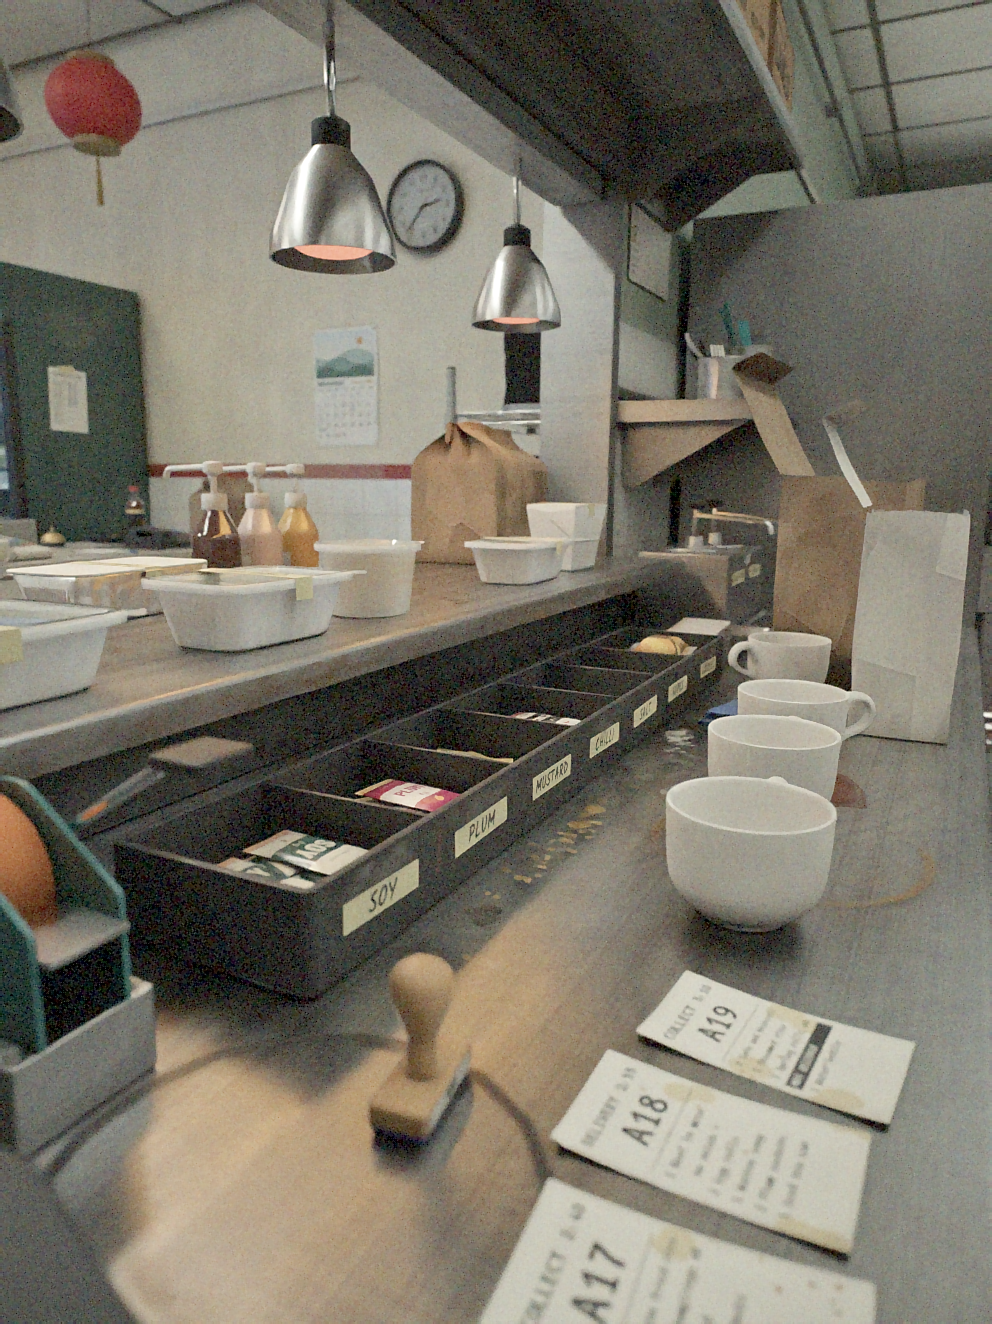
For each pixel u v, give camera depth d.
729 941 0.604
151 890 0.572
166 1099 0.446
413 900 0.618
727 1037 0.498
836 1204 0.381
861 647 1.088
